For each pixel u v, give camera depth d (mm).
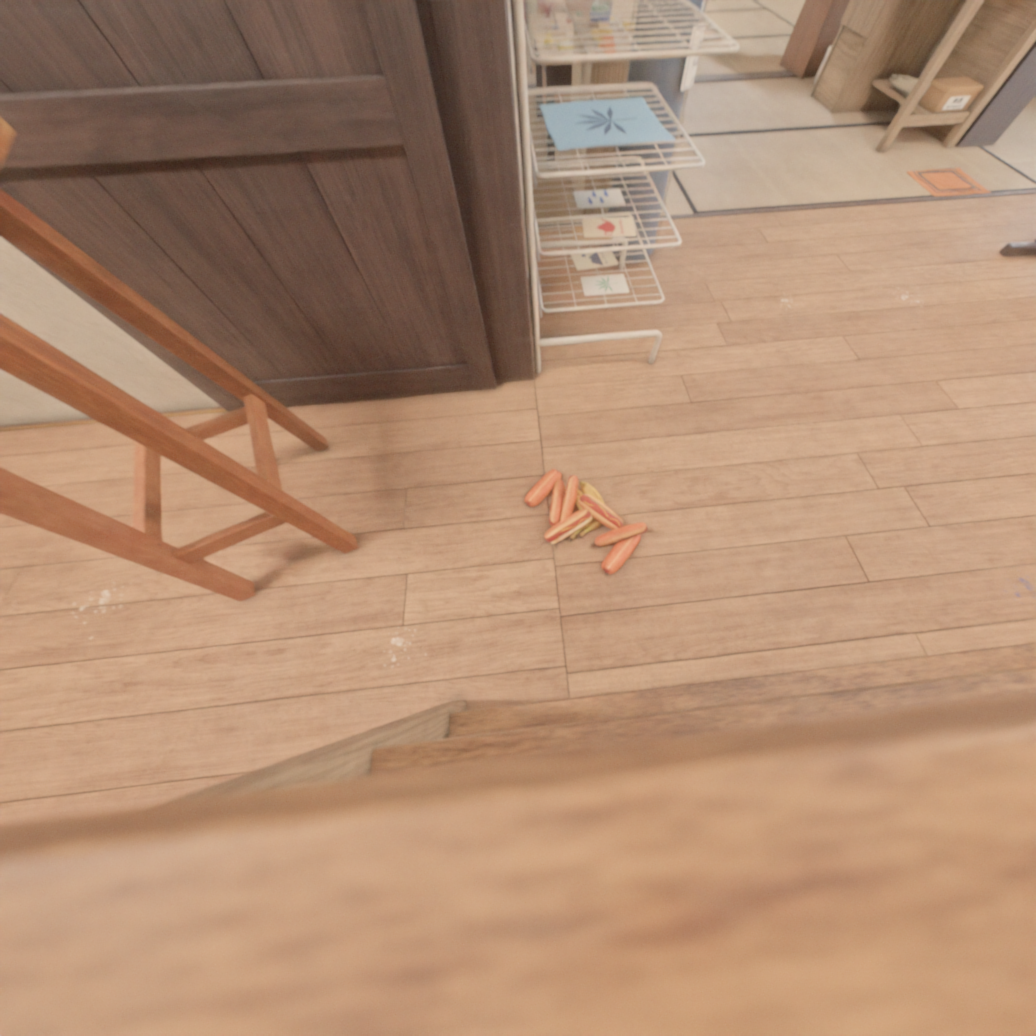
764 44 2916
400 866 67
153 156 604
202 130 583
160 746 745
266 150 612
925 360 1234
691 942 62
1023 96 1824
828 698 390
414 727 489
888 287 1424
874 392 1170
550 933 63
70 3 472
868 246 1558
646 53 617
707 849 68
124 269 761
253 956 62
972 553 914
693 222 1666
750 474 1031
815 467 1039
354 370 1068
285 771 259
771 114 2246
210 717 768
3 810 699
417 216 730
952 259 1505
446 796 74
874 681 660
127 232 703
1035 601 857
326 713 768
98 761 734
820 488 1007
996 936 62
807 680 662
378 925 64
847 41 2097
